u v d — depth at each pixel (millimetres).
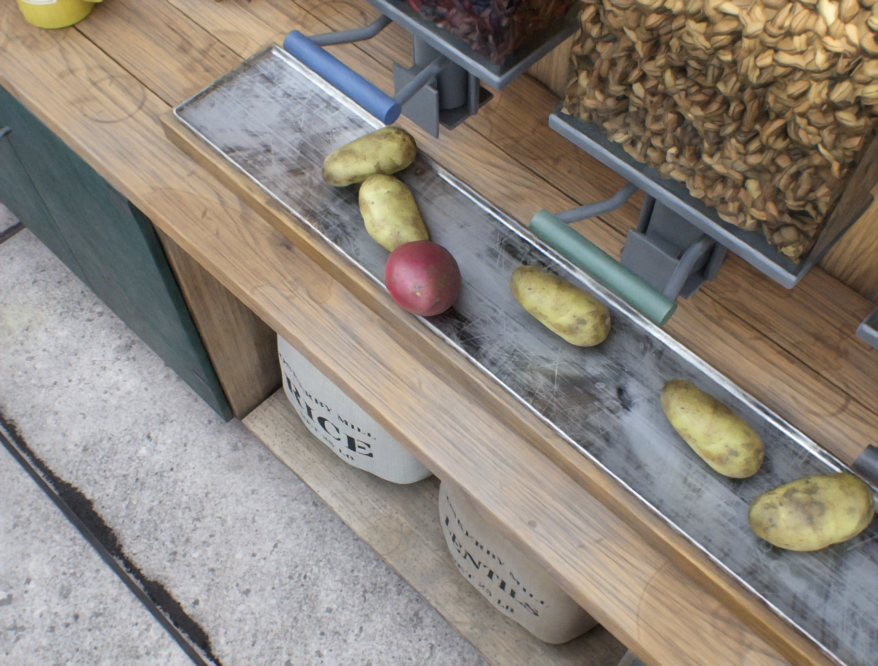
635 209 1057
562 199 1065
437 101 751
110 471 1850
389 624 1700
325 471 1743
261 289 1005
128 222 1322
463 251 983
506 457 907
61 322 2021
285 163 1043
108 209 1360
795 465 862
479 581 1519
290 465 1750
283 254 1028
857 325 981
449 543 1558
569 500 885
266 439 1776
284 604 1719
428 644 1683
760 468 861
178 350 1684
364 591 1730
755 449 823
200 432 1891
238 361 1677
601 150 622
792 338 973
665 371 911
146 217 1292
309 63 686
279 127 1070
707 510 841
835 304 994
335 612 1711
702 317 986
